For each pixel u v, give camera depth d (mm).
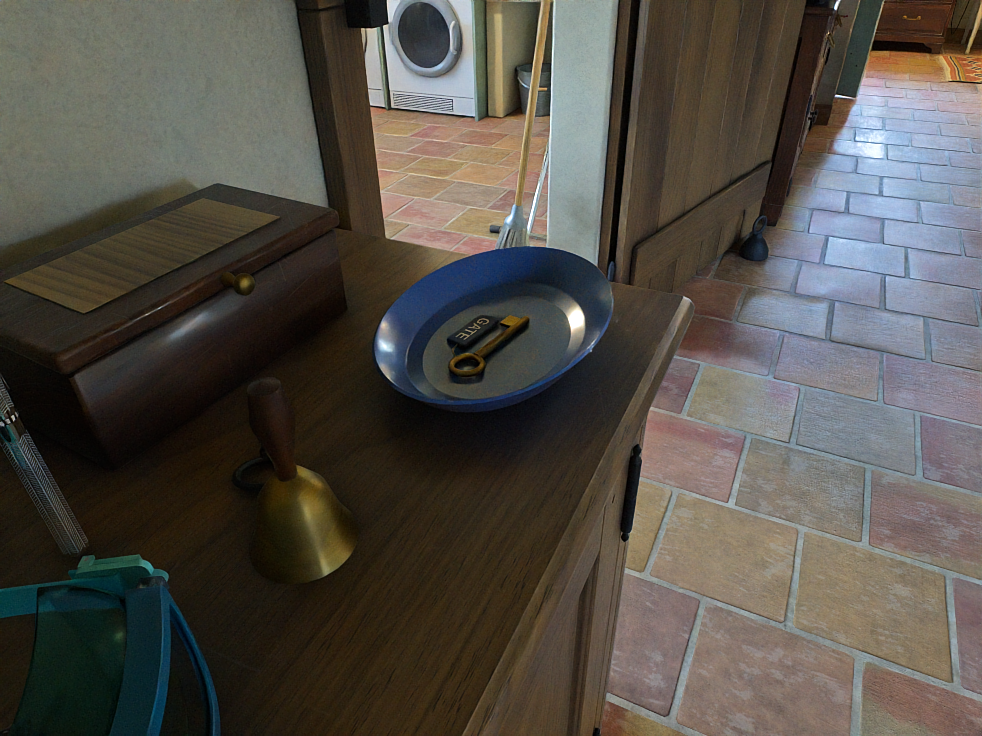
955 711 1069
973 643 1163
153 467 388
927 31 5053
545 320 500
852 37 3964
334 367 466
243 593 316
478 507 356
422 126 3879
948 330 1974
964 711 1069
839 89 4129
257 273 437
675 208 1955
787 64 2200
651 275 1952
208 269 408
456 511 354
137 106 526
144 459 394
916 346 1910
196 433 412
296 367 467
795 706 1083
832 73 3543
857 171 3078
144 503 365
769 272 2299
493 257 540
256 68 624
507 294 532
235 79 605
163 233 452
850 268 2308
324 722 265
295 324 480
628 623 1213
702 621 1213
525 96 3935
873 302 2116
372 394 439
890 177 3008
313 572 320
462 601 309
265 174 665
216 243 436
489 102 3958
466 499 361
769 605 1235
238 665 286
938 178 2979
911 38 5109
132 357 374
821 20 2183
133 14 506
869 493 1457
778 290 2198
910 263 2324
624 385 440
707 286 2231
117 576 266
